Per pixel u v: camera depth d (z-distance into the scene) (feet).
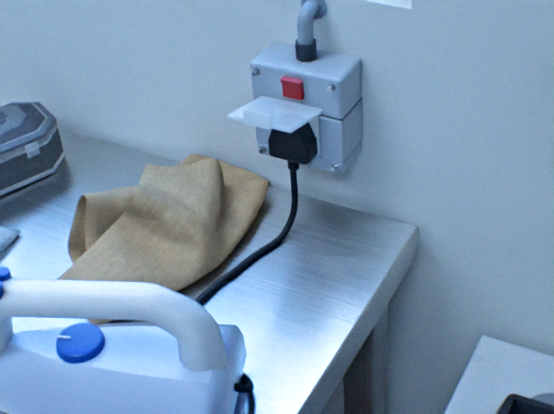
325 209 3.147
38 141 3.339
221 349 2.262
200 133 3.362
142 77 3.341
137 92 3.402
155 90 3.347
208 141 3.366
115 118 3.555
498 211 2.879
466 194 2.905
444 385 3.510
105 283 2.212
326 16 2.771
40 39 3.502
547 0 2.366
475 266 3.067
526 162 2.714
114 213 2.860
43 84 3.657
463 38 2.573
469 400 2.952
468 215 2.952
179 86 3.272
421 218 3.064
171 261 2.838
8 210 3.283
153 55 3.245
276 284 2.859
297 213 3.141
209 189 2.947
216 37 3.045
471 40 2.564
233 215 3.055
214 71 3.143
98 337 2.343
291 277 2.880
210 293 2.828
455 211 2.970
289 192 3.242
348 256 2.940
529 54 2.493
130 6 3.157
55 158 3.458
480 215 2.926
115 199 2.848
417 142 2.883
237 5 2.919
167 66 3.242
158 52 3.223
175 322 2.174
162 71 3.270
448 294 3.209
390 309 3.408
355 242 2.994
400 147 2.930
